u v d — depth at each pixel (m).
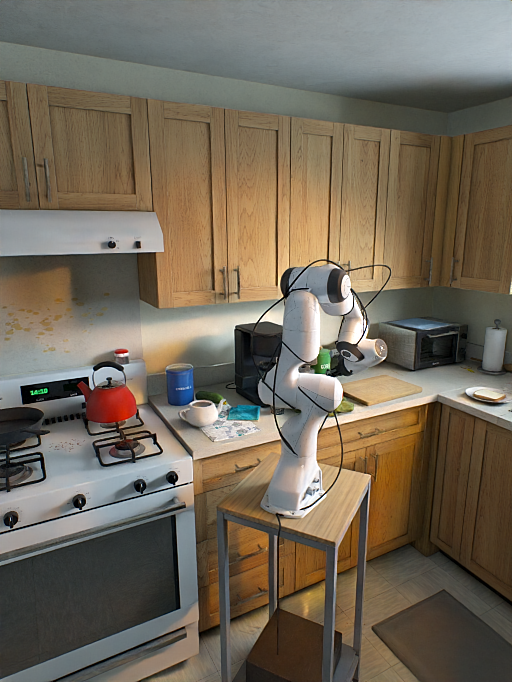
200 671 1.797
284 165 1.942
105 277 1.983
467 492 2.141
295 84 2.157
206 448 1.652
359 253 2.232
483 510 2.082
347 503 1.401
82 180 1.600
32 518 1.399
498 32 1.593
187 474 1.621
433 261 2.464
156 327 2.140
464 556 2.199
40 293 1.876
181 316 2.187
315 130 1.977
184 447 1.712
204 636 1.951
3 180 1.492
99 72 1.820
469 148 2.271
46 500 1.408
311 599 2.144
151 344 2.146
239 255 1.929
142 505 1.557
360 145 2.108
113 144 1.623
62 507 1.436
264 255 1.992
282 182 1.954
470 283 2.352
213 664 1.825
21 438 1.645
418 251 2.412
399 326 2.574
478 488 2.085
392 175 2.221
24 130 1.485
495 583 2.062
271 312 2.416
